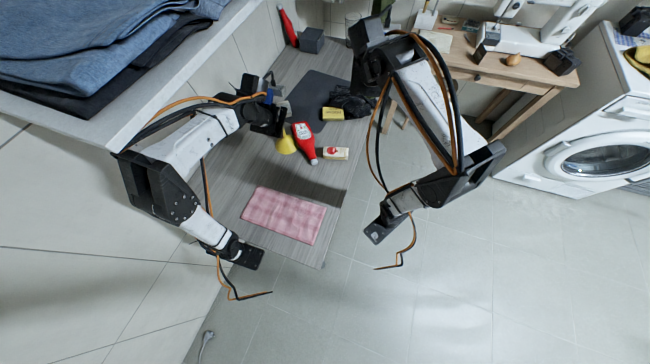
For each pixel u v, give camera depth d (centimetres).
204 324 126.4
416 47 34.1
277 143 87.4
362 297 129.5
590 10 91.6
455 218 149.4
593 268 131.7
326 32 171.5
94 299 63.1
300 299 130.4
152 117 32.9
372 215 152.9
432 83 32.7
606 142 103.9
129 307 75.4
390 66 33.5
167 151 33.9
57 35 28.9
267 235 71.8
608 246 137.1
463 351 115.8
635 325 118.0
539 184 149.9
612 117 96.9
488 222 147.2
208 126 39.6
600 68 101.7
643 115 89.6
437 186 33.8
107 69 25.9
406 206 50.9
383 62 34.6
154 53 30.4
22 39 28.4
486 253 138.1
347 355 117.0
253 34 93.9
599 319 119.9
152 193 33.2
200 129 38.4
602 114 97.2
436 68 28.3
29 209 44.9
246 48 92.3
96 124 27.7
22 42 28.3
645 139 96.7
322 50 117.8
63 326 57.5
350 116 92.0
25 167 42.7
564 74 104.2
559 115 116.7
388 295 129.5
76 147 49.1
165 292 90.0
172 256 87.7
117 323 72.8
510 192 156.7
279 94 60.8
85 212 54.5
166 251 83.8
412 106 30.1
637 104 89.1
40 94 29.6
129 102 29.4
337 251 142.5
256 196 78.3
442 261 137.0
